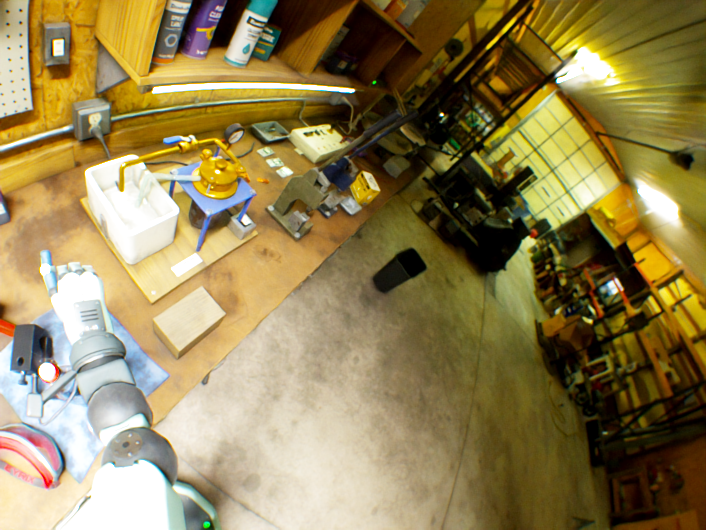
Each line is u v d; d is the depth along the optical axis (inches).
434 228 156.85
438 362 93.58
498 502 68.25
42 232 17.68
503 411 99.02
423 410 76.90
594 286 268.20
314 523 42.15
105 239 21.37
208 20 17.22
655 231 255.56
